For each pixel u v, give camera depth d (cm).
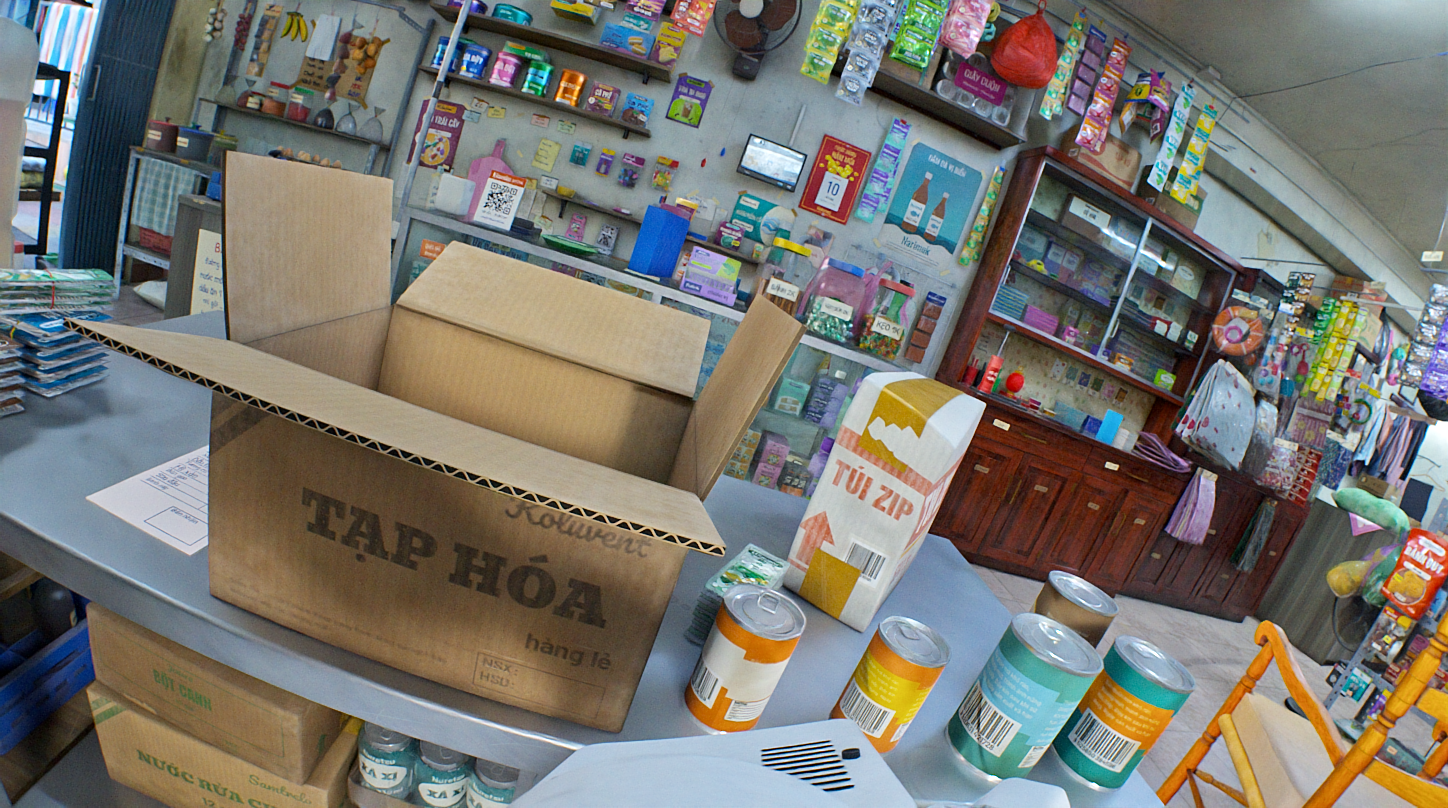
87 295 39.4
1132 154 267.5
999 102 259.4
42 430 32.7
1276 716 108.8
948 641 56.8
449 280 48.3
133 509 31.2
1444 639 61.6
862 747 12.6
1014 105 280.5
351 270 37.5
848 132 280.4
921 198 291.2
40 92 308.5
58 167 339.3
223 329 64.9
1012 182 288.1
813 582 55.2
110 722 46.6
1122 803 37.8
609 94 258.3
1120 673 39.4
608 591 29.9
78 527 27.3
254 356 23.3
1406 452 321.8
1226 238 307.1
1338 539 327.8
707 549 18.8
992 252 291.3
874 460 52.0
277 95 237.5
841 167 284.3
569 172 276.6
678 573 29.9
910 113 279.3
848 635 52.4
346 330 38.2
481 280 49.7
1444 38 130.9
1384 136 201.9
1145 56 248.1
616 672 31.3
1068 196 288.8
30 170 297.3
